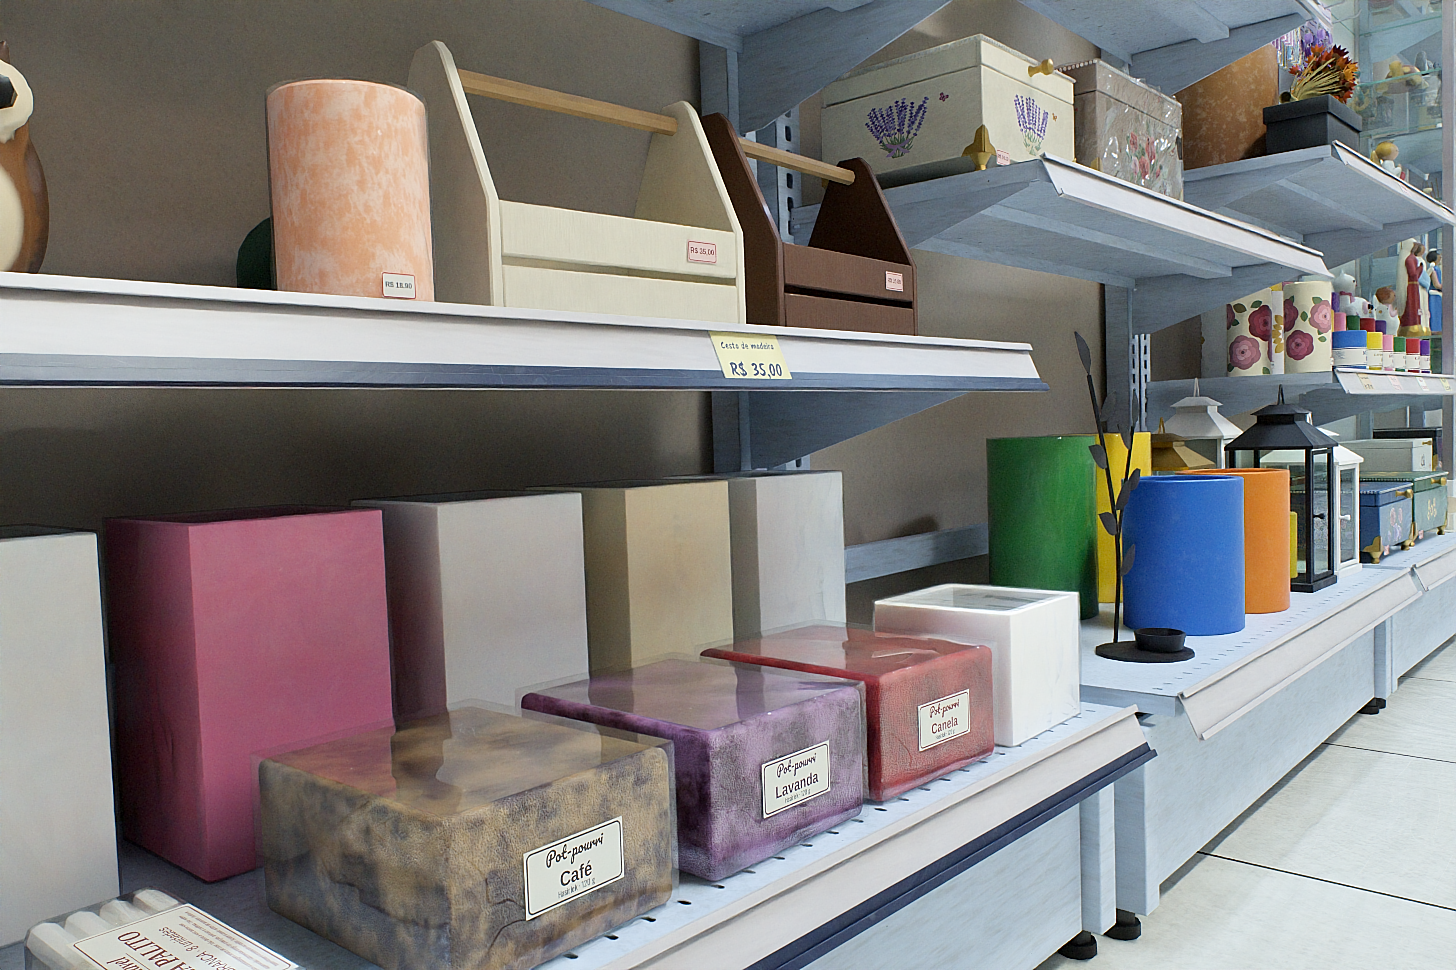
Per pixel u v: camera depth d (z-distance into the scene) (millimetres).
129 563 662
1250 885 1091
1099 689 1002
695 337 662
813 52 1094
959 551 1479
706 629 909
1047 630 863
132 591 662
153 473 793
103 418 768
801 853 633
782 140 1185
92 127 761
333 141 522
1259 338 1877
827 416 1110
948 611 850
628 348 617
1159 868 1029
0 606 543
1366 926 996
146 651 654
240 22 834
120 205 775
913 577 1508
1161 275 1863
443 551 729
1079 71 1207
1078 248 1438
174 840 644
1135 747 896
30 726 553
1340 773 1419
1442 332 2442
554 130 1052
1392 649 1697
